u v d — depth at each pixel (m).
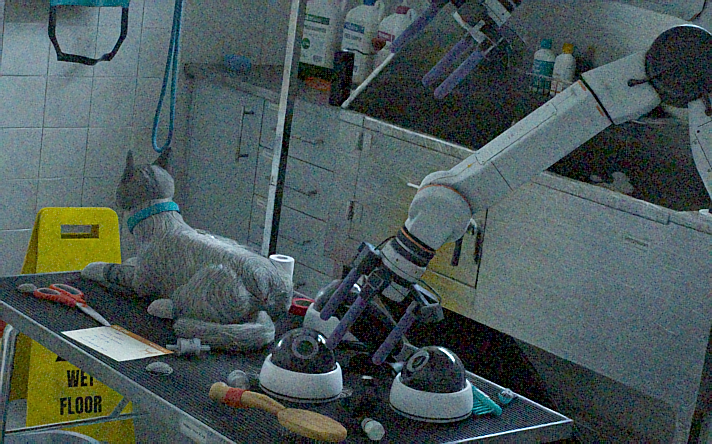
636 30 4.157
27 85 4.423
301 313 2.690
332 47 4.835
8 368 2.634
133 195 2.652
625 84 2.167
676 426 3.345
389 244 2.253
